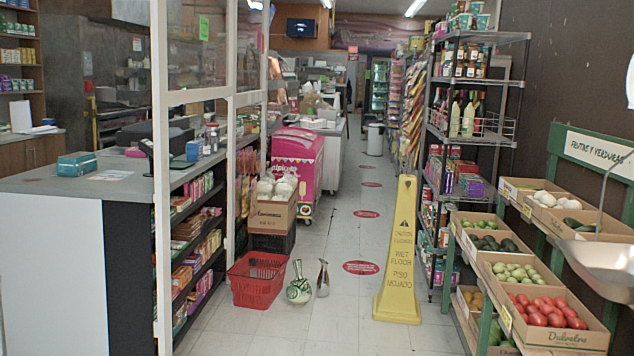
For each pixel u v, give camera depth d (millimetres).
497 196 3164
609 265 1470
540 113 3190
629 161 2006
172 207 2459
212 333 2764
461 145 4003
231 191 3264
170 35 9336
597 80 2450
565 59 2853
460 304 2942
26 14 4146
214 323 2873
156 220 2102
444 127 3025
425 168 3870
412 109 4143
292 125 5981
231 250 3361
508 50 3984
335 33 15269
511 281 2094
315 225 4808
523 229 3364
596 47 2483
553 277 2070
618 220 2172
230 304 3114
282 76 6529
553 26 3067
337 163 5797
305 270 3706
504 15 4164
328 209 5395
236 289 3179
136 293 2184
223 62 5323
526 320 1726
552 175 2881
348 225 4861
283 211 3618
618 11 2290
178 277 2638
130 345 2242
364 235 4582
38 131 3983
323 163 5812
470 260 2430
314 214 5178
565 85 2829
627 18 2207
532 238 3187
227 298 3193
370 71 15418
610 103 2308
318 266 3795
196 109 4349
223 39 12877
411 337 2828
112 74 7255
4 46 4034
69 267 2186
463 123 3078
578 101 2647
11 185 2127
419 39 5758
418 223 4072
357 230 4719
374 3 12940
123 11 5502
